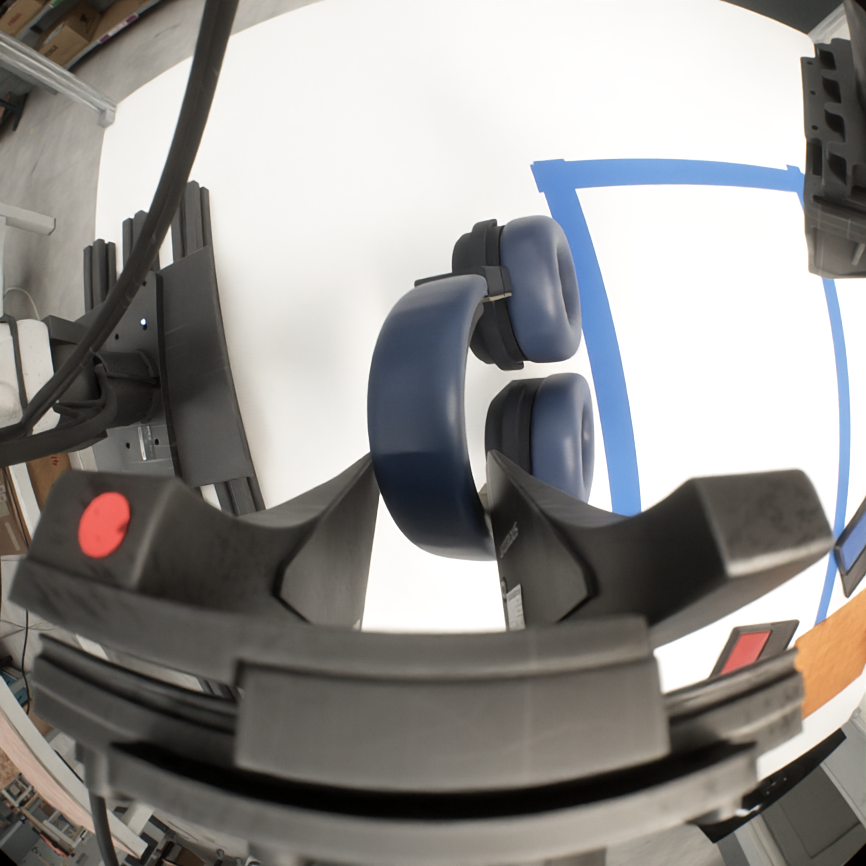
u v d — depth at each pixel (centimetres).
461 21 26.9
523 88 28.0
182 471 31.1
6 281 111.0
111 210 32.0
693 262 29.2
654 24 24.7
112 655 131.3
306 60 28.6
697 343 30.2
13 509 85.3
